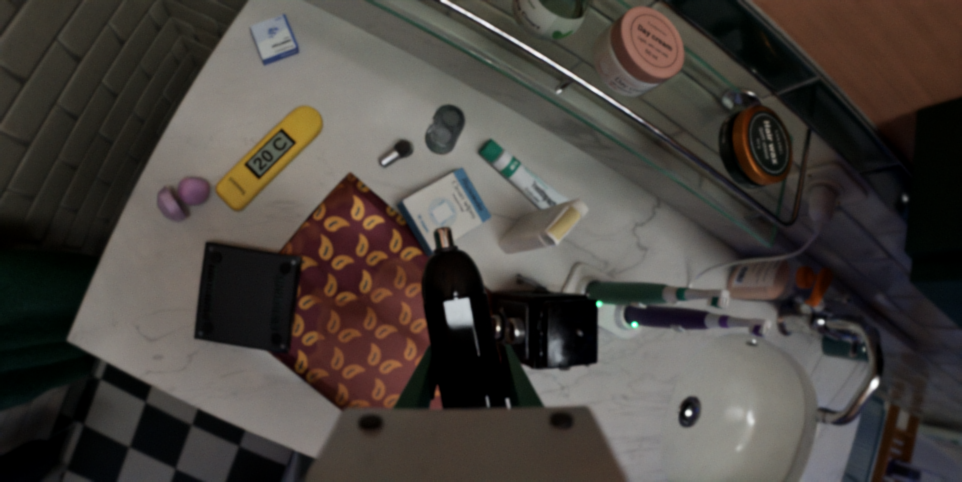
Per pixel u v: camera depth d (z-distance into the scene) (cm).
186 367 47.5
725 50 38.4
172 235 48.3
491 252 59.7
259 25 51.3
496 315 53.8
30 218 62.3
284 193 52.6
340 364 52.7
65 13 51.3
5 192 54.7
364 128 56.1
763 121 37.5
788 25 33.4
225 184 48.9
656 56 32.7
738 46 37.0
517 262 60.7
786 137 38.4
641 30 32.5
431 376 21.6
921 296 60.6
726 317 45.9
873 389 54.8
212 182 50.1
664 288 47.0
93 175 76.8
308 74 54.5
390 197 56.4
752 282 66.1
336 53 55.7
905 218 45.8
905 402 123.4
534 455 9.9
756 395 90.6
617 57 33.1
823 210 46.8
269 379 50.3
